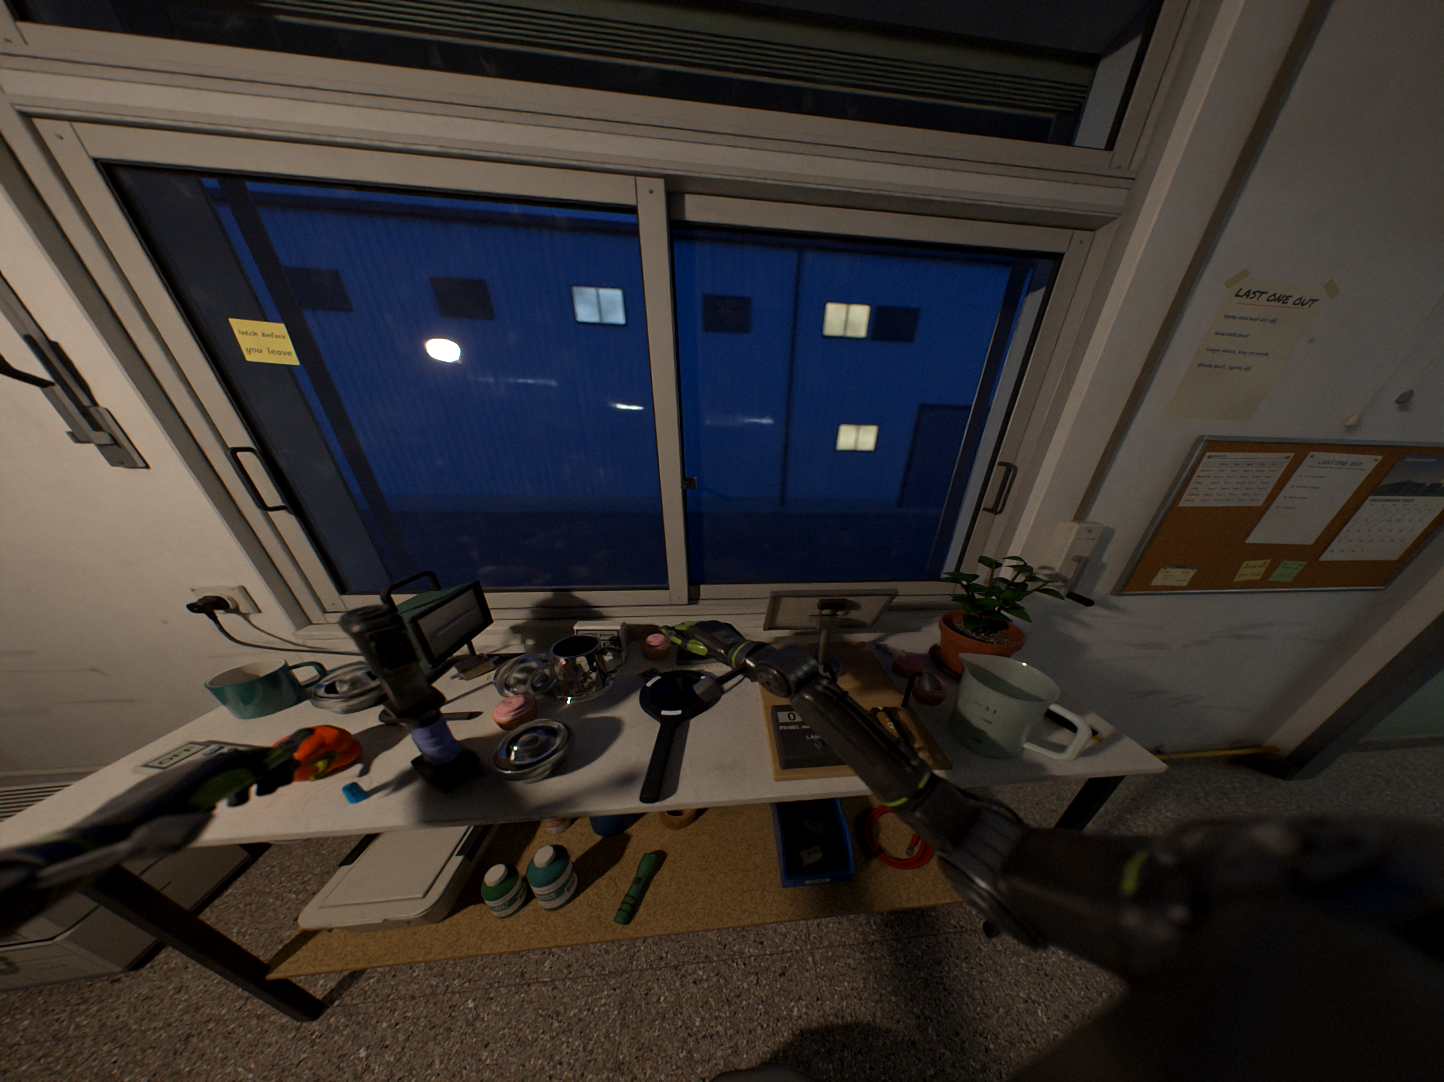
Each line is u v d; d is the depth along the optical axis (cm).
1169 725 123.7
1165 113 55.1
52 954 69.4
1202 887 15.8
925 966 80.5
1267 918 8.1
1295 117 54.5
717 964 80.0
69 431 55.2
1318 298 66.3
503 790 47.6
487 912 72.2
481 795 46.9
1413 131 56.6
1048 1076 11.2
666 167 52.5
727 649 51.6
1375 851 11.7
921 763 38.5
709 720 60.5
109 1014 71.2
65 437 58.1
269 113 46.9
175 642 75.7
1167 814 115.7
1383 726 137.3
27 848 23.7
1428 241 63.8
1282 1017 6.5
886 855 83.1
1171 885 16.7
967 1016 73.5
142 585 69.8
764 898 75.5
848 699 41.9
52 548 65.3
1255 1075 5.9
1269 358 70.3
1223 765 134.4
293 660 80.3
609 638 74.6
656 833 87.5
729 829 88.8
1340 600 103.5
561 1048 68.5
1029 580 67.5
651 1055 67.9
